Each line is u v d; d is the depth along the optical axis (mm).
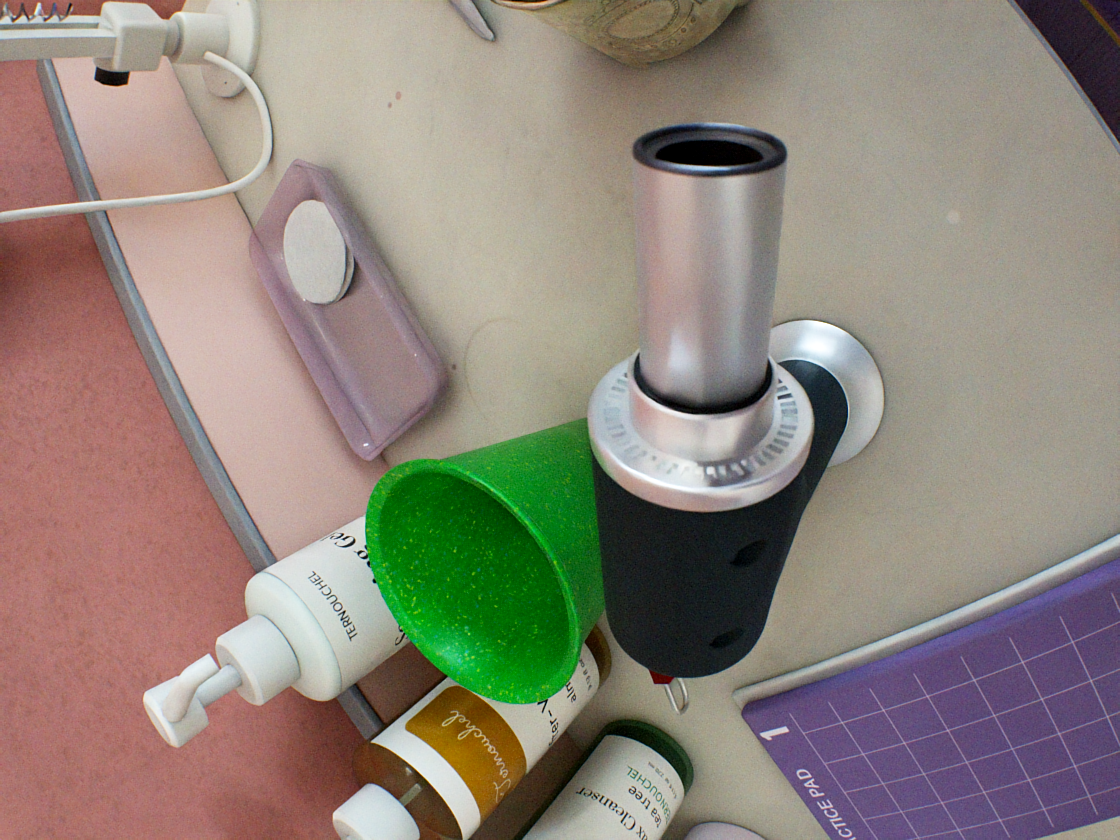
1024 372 176
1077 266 158
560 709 268
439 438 329
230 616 274
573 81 231
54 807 181
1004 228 168
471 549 238
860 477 217
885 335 198
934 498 203
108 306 299
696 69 205
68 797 187
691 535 98
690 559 102
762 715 252
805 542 235
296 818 245
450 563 231
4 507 222
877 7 167
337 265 316
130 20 264
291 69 313
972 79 159
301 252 329
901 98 173
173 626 253
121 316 302
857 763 233
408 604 215
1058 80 145
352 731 285
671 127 83
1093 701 172
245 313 339
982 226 171
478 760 228
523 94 244
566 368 273
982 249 173
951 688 202
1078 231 155
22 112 301
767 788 281
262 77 329
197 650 256
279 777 250
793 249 207
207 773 231
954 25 156
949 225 177
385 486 195
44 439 248
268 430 317
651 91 216
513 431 299
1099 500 170
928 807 219
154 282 307
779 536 106
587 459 209
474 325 293
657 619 118
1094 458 169
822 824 252
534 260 265
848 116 183
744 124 202
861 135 183
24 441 240
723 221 74
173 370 292
